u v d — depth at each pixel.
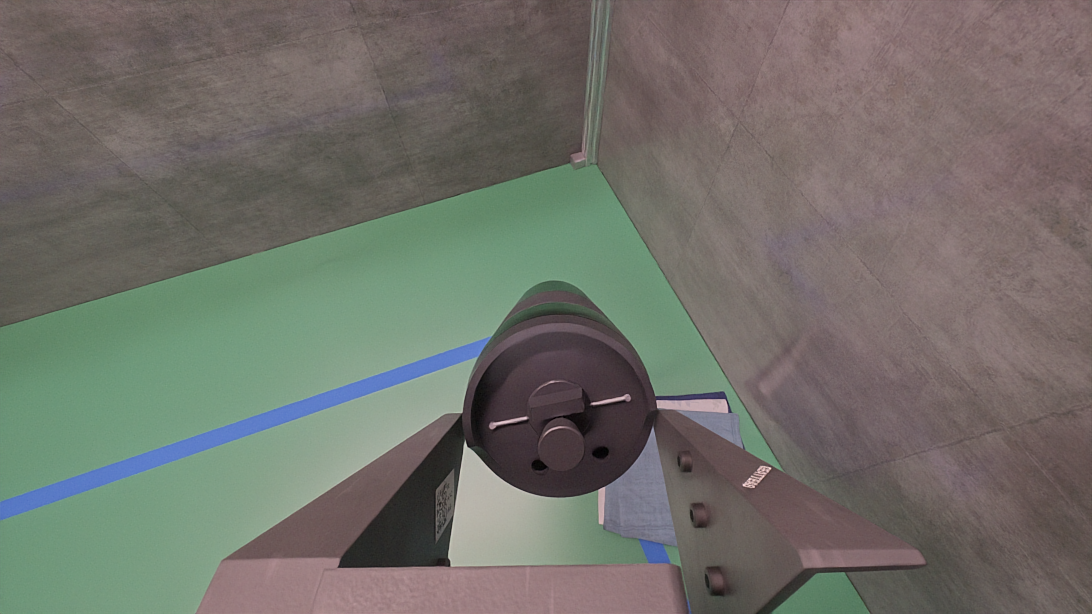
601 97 0.613
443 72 0.524
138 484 0.493
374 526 0.083
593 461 0.170
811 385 0.405
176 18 0.396
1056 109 0.195
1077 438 0.227
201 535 0.468
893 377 0.320
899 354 0.309
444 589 0.063
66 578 0.450
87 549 0.463
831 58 0.285
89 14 0.373
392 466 0.111
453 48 0.505
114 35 0.390
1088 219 0.197
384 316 0.590
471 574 0.064
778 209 0.373
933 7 0.225
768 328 0.438
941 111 0.237
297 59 0.457
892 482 0.352
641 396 0.166
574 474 0.171
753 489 0.093
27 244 0.512
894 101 0.258
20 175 0.452
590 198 0.685
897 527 0.363
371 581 0.064
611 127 0.624
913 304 0.287
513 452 0.170
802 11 0.294
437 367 0.555
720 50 0.376
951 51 0.224
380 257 0.636
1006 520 0.276
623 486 0.473
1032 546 0.266
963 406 0.278
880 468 0.359
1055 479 0.243
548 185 0.699
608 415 0.167
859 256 0.314
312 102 0.498
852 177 0.299
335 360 0.561
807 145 0.324
